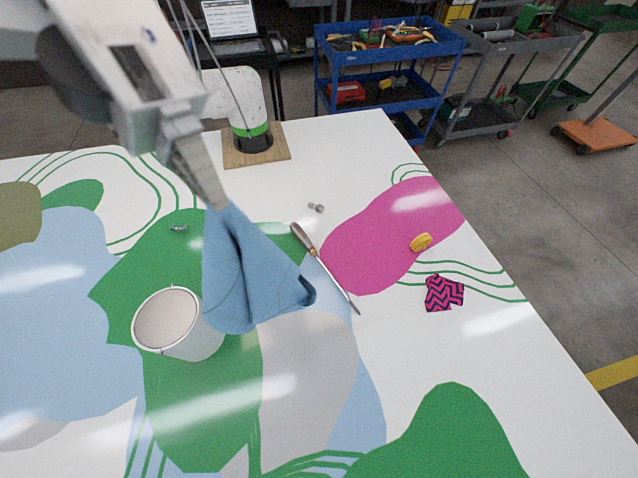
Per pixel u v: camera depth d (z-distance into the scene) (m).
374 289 0.622
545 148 2.375
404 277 0.642
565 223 1.854
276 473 0.428
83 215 0.747
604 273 1.620
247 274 0.264
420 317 0.584
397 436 0.458
